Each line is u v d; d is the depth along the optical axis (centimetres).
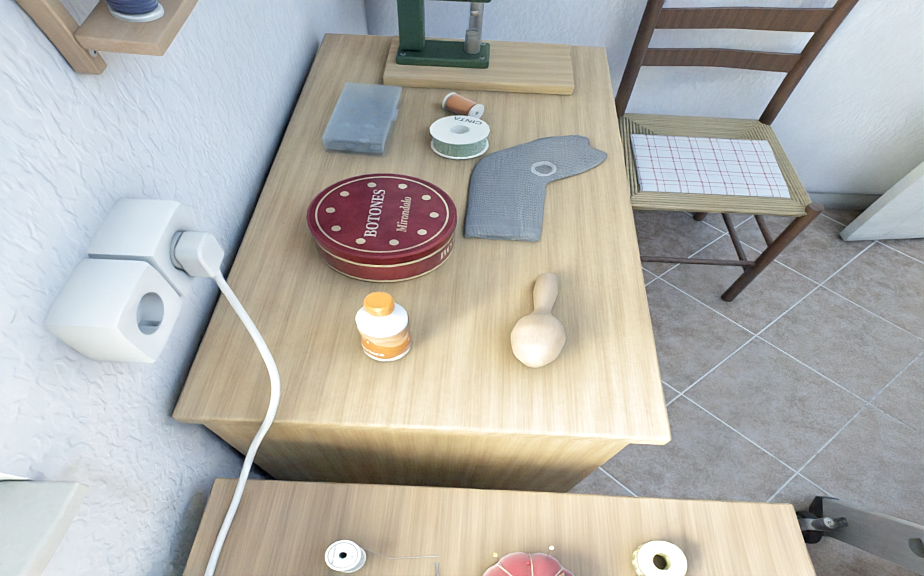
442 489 60.1
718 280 170.8
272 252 65.4
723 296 165.2
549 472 73.8
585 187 73.9
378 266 59.8
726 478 134.3
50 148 37.5
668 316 162.1
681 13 125.2
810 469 136.3
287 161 74.9
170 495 57.7
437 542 57.0
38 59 36.7
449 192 72.5
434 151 76.8
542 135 80.1
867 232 177.8
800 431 142.2
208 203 60.8
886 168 175.2
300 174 73.5
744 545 57.8
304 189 71.8
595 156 76.6
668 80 148.9
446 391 55.4
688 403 145.7
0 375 35.0
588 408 54.8
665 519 59.1
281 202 70.3
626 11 132.1
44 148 37.0
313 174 73.6
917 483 135.5
